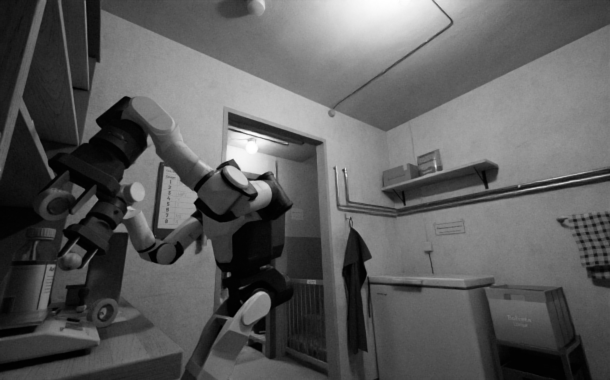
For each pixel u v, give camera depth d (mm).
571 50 1918
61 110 1035
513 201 2074
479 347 1667
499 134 2202
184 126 1693
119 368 356
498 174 2172
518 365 1833
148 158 1529
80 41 1103
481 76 2237
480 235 2221
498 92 2247
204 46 1829
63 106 1011
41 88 910
